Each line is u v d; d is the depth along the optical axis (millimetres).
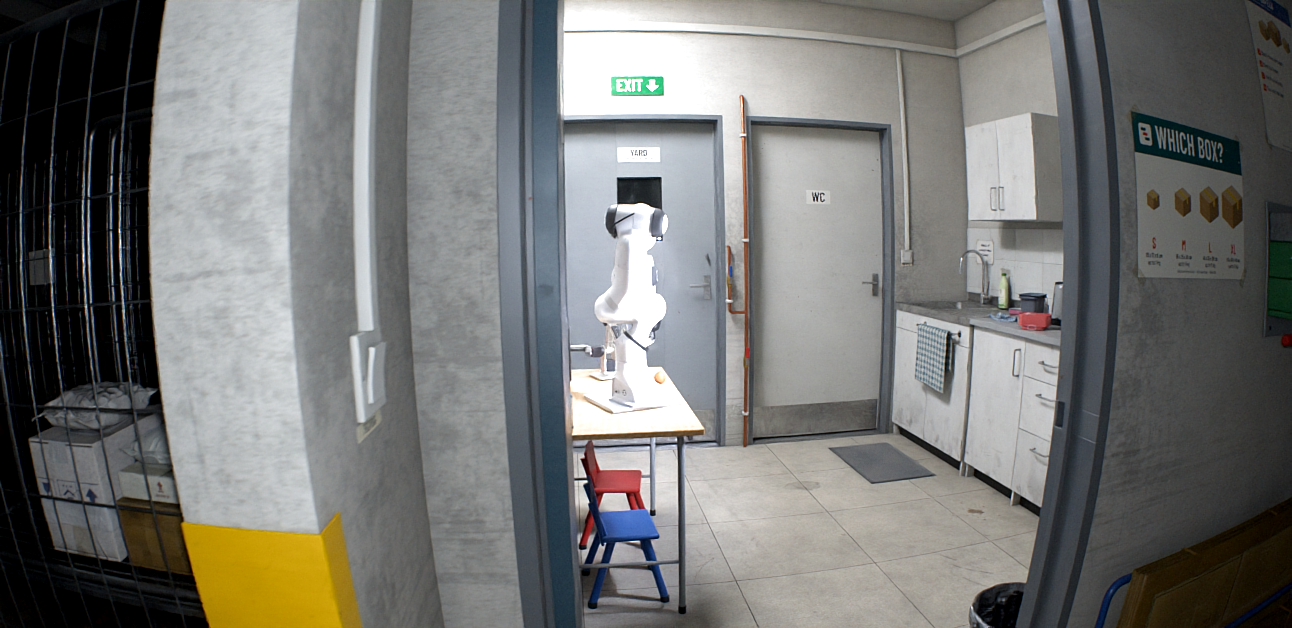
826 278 4441
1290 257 934
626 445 4462
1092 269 1017
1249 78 967
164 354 466
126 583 713
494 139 859
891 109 4229
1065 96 1037
